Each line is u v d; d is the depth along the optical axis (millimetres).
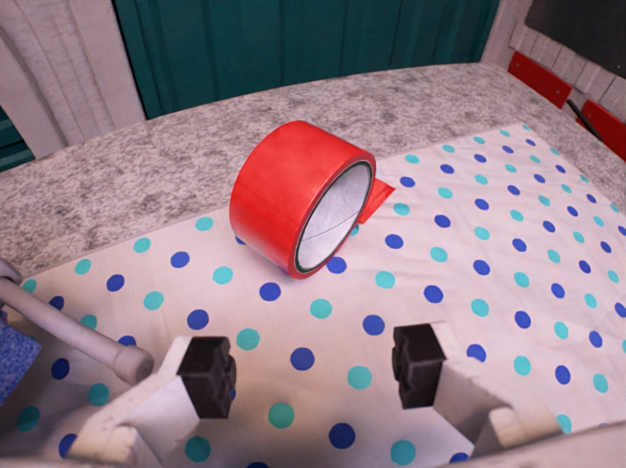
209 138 328
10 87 442
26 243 234
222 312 213
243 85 711
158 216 261
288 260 180
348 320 215
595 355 200
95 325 198
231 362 91
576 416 173
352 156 175
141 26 513
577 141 389
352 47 764
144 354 108
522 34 891
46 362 177
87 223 252
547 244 266
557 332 213
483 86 454
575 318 220
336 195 244
